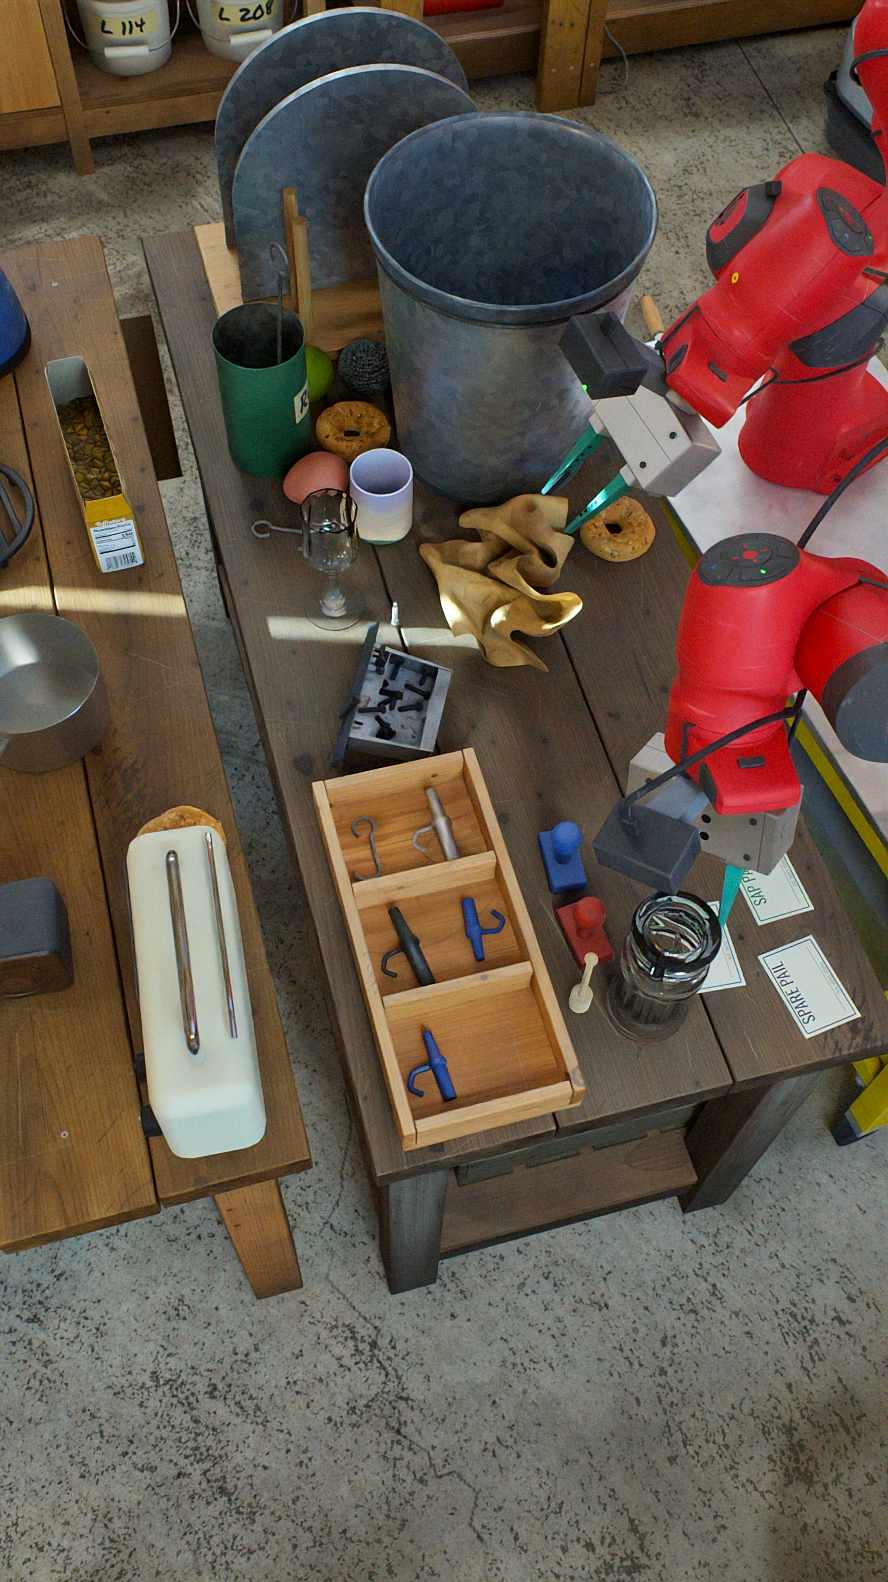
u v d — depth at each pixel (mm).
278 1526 1792
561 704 1548
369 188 1469
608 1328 1915
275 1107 1289
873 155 2968
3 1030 1320
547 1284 1941
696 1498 1818
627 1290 1939
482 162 1575
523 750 1518
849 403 1807
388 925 1403
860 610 1034
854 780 1673
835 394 1776
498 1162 1797
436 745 1526
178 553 2554
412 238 1602
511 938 1398
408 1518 1800
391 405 1763
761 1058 1353
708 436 1292
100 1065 1305
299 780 1493
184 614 1561
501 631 1523
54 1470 1819
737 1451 1845
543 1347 1901
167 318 1829
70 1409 1854
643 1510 1810
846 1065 2103
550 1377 1883
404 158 1518
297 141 1621
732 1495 1820
